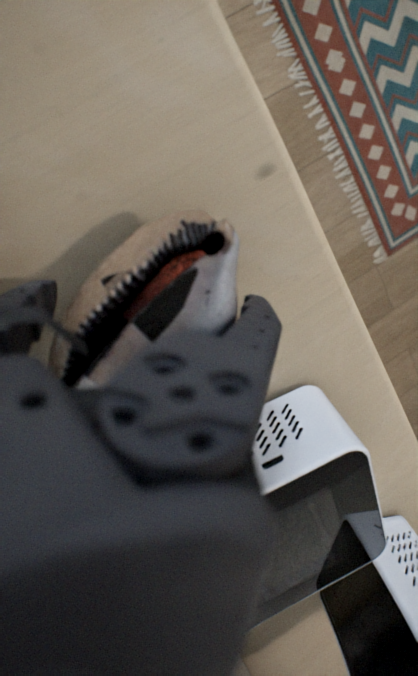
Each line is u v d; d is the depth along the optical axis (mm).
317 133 980
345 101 965
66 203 114
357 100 974
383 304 1276
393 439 212
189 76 112
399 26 936
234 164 127
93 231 119
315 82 921
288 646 263
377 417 200
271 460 138
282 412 159
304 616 256
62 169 110
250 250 140
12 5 96
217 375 55
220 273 99
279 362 164
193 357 56
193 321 98
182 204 126
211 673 51
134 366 52
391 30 933
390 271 1233
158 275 103
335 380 180
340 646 218
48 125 104
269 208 137
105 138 111
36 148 105
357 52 926
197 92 114
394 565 200
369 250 1174
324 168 1023
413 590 188
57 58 100
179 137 118
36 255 116
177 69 110
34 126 103
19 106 101
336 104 960
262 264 144
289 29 853
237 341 91
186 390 51
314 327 164
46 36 98
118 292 100
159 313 97
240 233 136
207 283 98
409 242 1215
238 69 116
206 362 56
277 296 151
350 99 967
